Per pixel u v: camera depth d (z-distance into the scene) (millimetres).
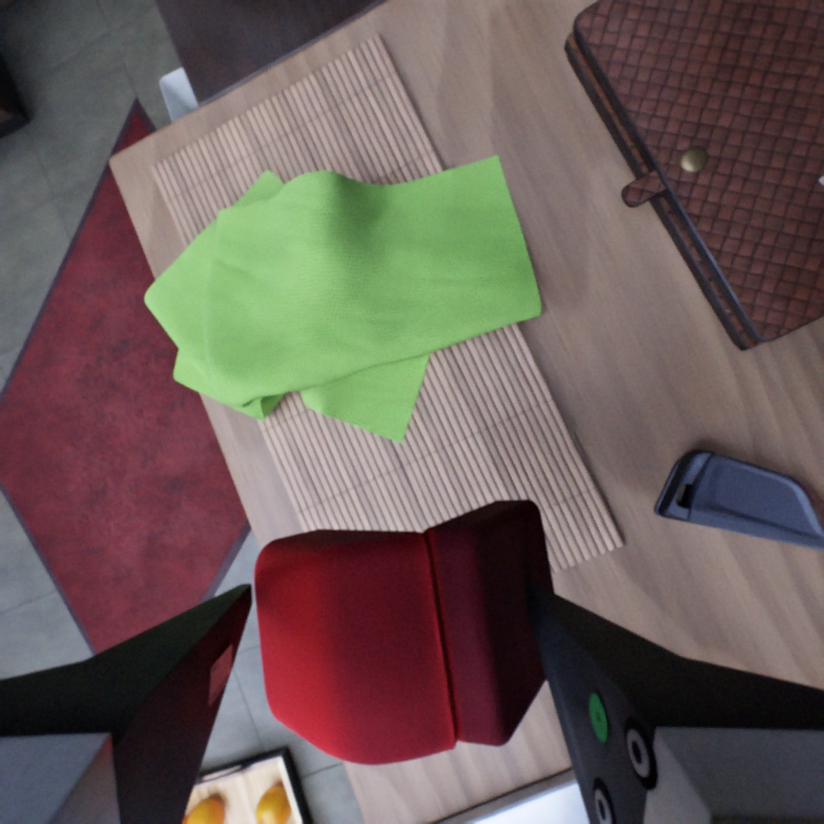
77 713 70
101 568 1273
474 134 271
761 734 66
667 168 234
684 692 75
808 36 226
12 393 1327
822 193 223
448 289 255
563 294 261
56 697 73
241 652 1215
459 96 273
